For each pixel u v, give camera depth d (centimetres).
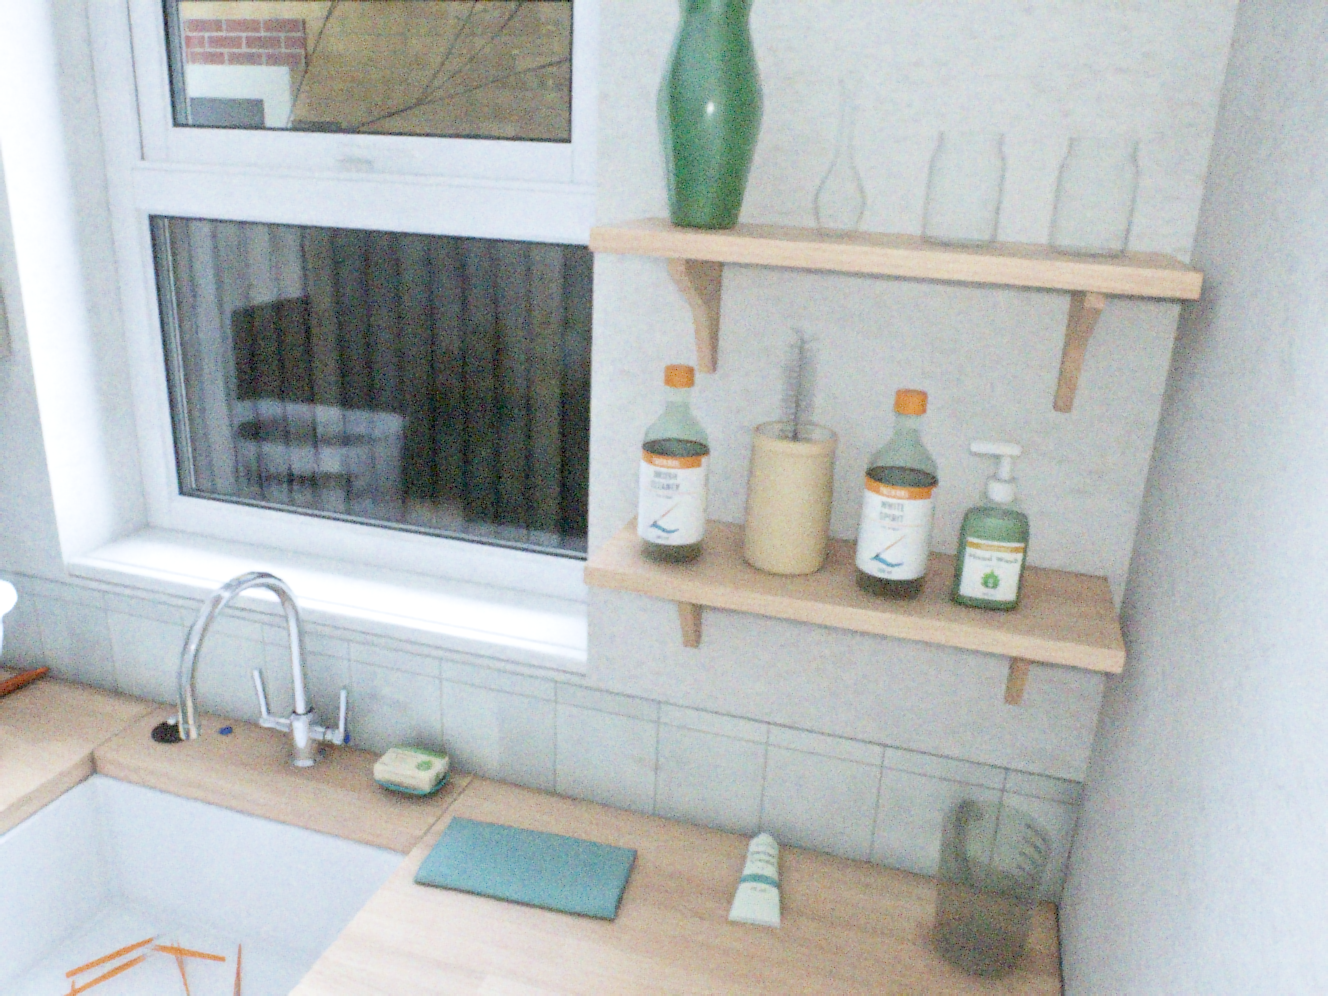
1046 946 124.0
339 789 147.5
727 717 136.9
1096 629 103.9
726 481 127.7
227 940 154.3
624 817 144.6
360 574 166.1
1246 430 75.4
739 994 115.0
